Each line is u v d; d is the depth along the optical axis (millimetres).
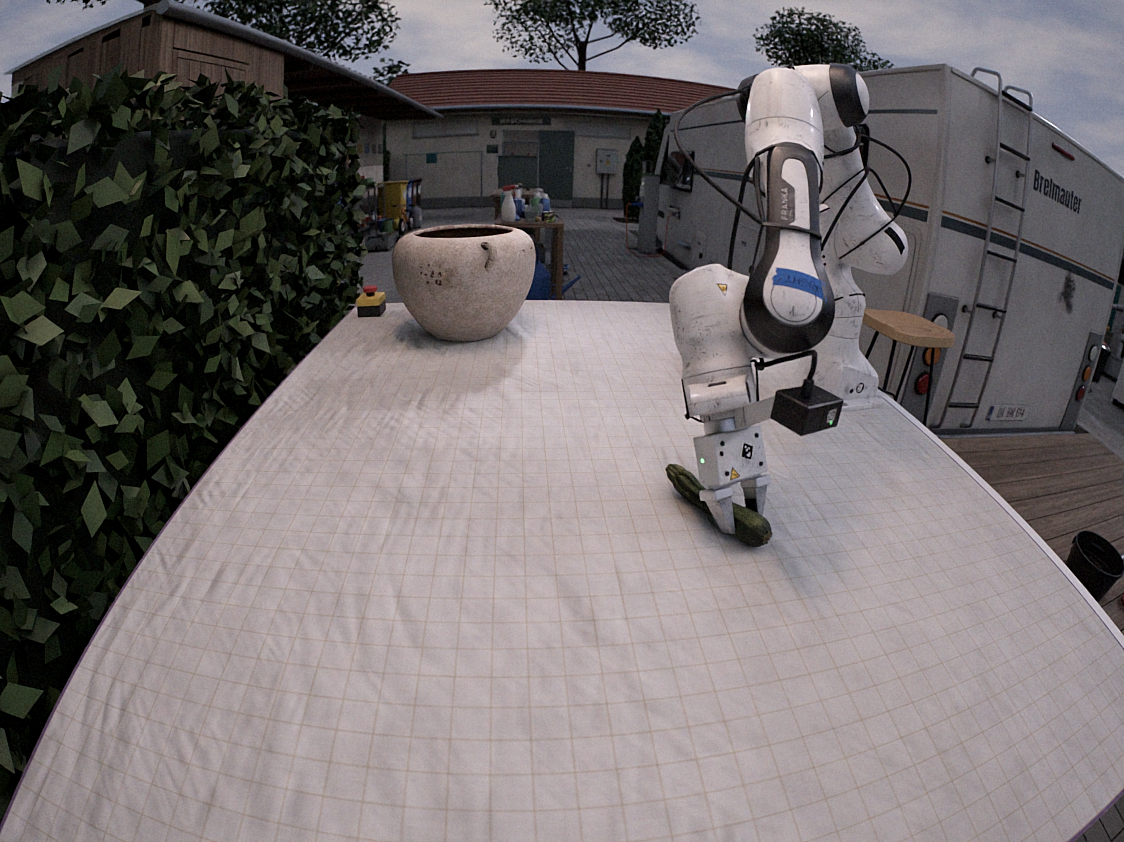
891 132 2145
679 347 619
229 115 891
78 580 513
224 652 415
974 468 2165
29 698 348
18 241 387
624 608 515
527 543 603
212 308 907
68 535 551
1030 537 568
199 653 407
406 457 758
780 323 485
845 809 293
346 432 816
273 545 566
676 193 6375
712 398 541
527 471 737
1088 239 1949
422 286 1066
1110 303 2164
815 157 508
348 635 462
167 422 870
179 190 726
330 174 1599
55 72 330
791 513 656
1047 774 247
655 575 559
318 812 292
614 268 5767
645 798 328
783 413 493
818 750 350
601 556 586
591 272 5516
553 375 1039
